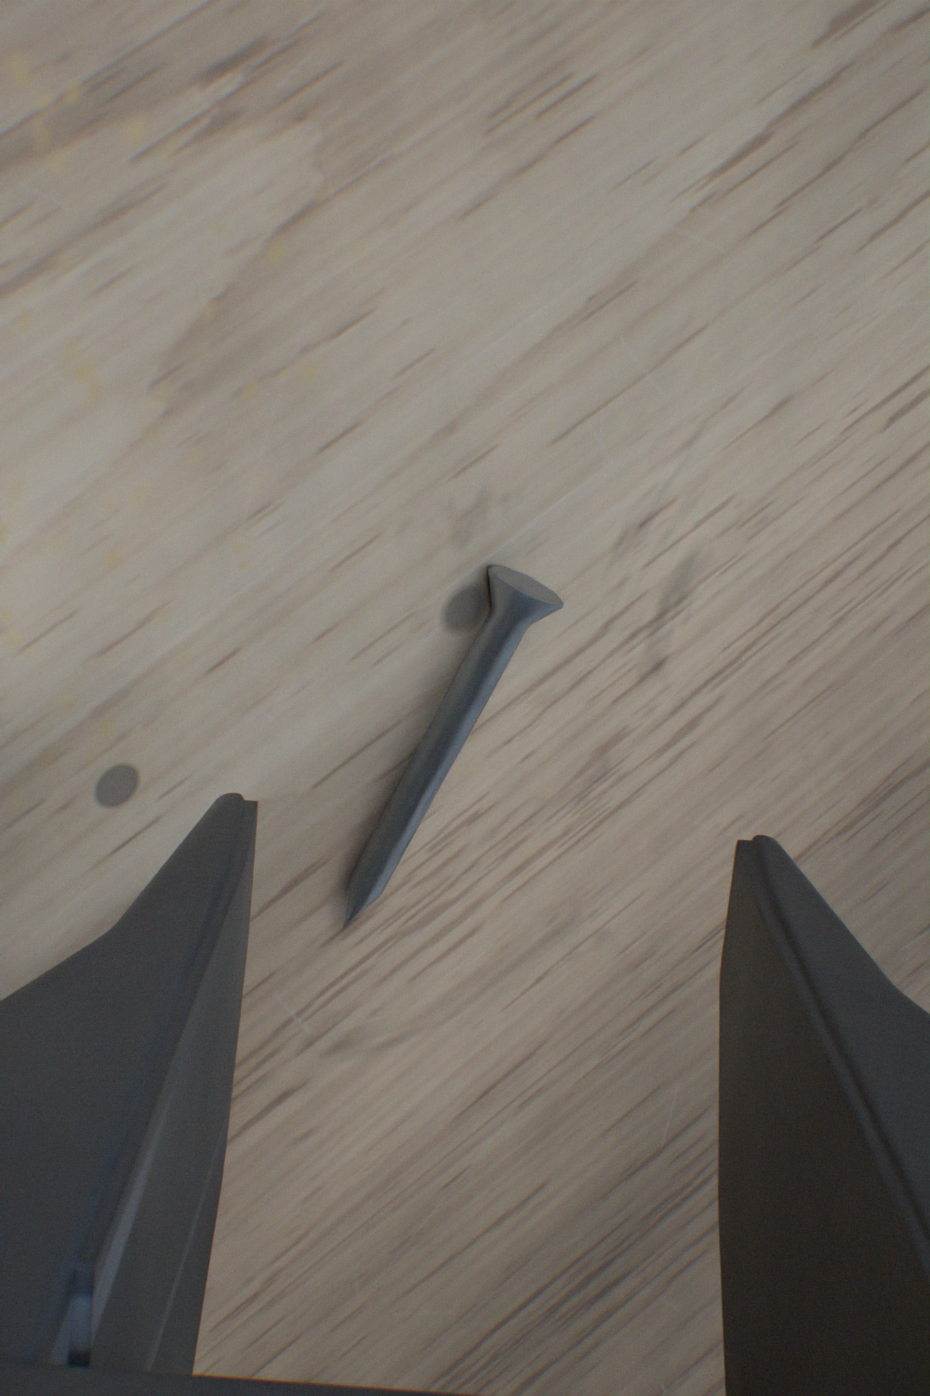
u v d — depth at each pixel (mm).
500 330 243
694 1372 356
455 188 232
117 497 225
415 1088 289
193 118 211
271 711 248
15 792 234
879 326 276
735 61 245
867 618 299
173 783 245
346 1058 279
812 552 287
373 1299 303
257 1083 272
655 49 238
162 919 171
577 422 255
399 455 243
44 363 214
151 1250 152
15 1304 125
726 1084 193
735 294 260
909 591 302
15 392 213
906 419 286
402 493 245
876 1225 147
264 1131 277
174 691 239
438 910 277
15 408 214
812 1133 164
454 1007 287
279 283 225
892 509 292
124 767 240
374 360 235
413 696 259
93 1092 147
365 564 247
